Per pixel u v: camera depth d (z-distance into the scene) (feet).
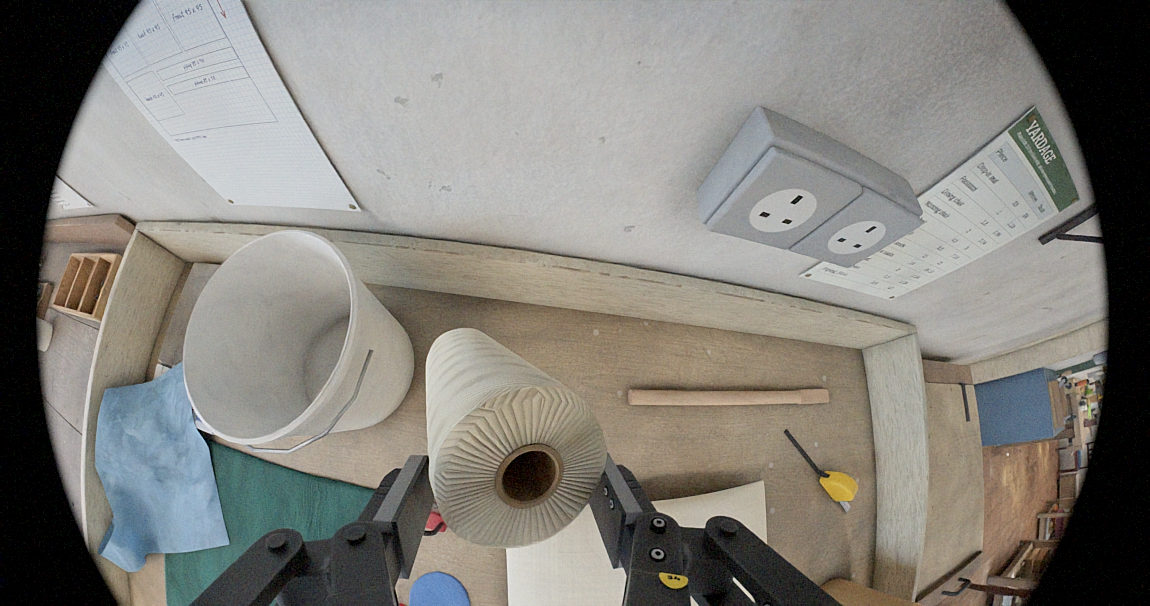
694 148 0.677
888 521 1.287
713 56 0.464
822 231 0.675
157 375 0.958
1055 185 0.336
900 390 1.432
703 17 0.401
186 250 1.115
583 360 1.461
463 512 0.247
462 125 0.665
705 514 1.122
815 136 0.536
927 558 1.256
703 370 1.537
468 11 0.419
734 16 0.387
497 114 0.636
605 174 0.793
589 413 0.304
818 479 1.421
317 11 0.370
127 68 0.266
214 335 0.739
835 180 0.520
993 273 0.820
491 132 0.684
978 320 1.259
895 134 0.495
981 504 1.459
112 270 0.854
